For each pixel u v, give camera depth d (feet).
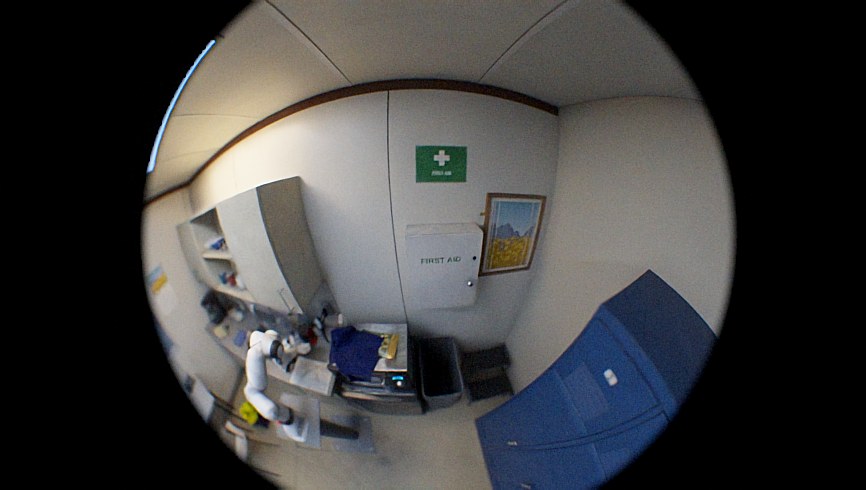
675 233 0.550
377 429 2.721
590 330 0.812
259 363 0.961
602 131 1.429
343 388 2.489
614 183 1.476
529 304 3.839
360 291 3.298
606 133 1.369
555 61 0.907
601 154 1.592
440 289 2.854
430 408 3.685
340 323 2.730
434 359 4.634
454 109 2.154
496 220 2.968
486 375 4.804
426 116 2.161
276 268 1.710
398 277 3.251
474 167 2.576
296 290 2.042
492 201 2.811
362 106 1.945
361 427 2.636
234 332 2.020
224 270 1.987
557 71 1.085
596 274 1.907
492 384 3.925
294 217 2.146
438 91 2.001
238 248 1.459
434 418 3.334
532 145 2.492
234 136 1.339
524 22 0.497
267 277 1.745
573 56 0.678
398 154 2.356
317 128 1.939
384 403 2.341
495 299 3.886
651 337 0.336
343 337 2.573
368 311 3.568
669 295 0.485
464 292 2.957
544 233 3.283
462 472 1.395
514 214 2.964
